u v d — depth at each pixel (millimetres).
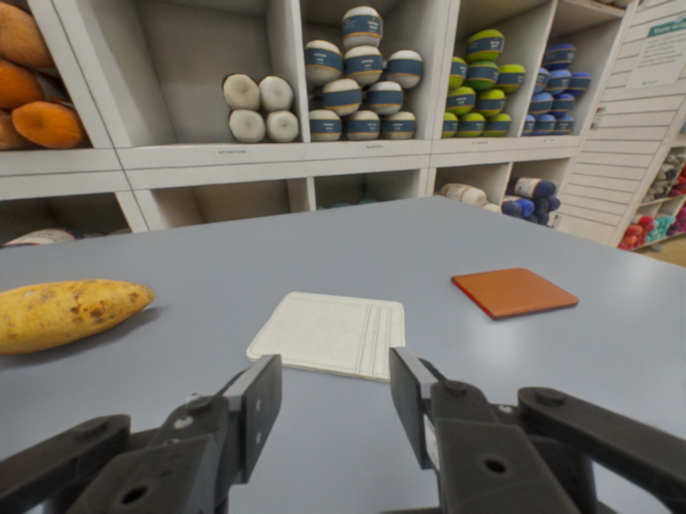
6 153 389
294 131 539
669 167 1470
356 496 105
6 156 390
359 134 616
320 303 218
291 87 544
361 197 1090
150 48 658
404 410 77
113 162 442
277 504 103
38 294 165
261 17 717
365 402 142
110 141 429
